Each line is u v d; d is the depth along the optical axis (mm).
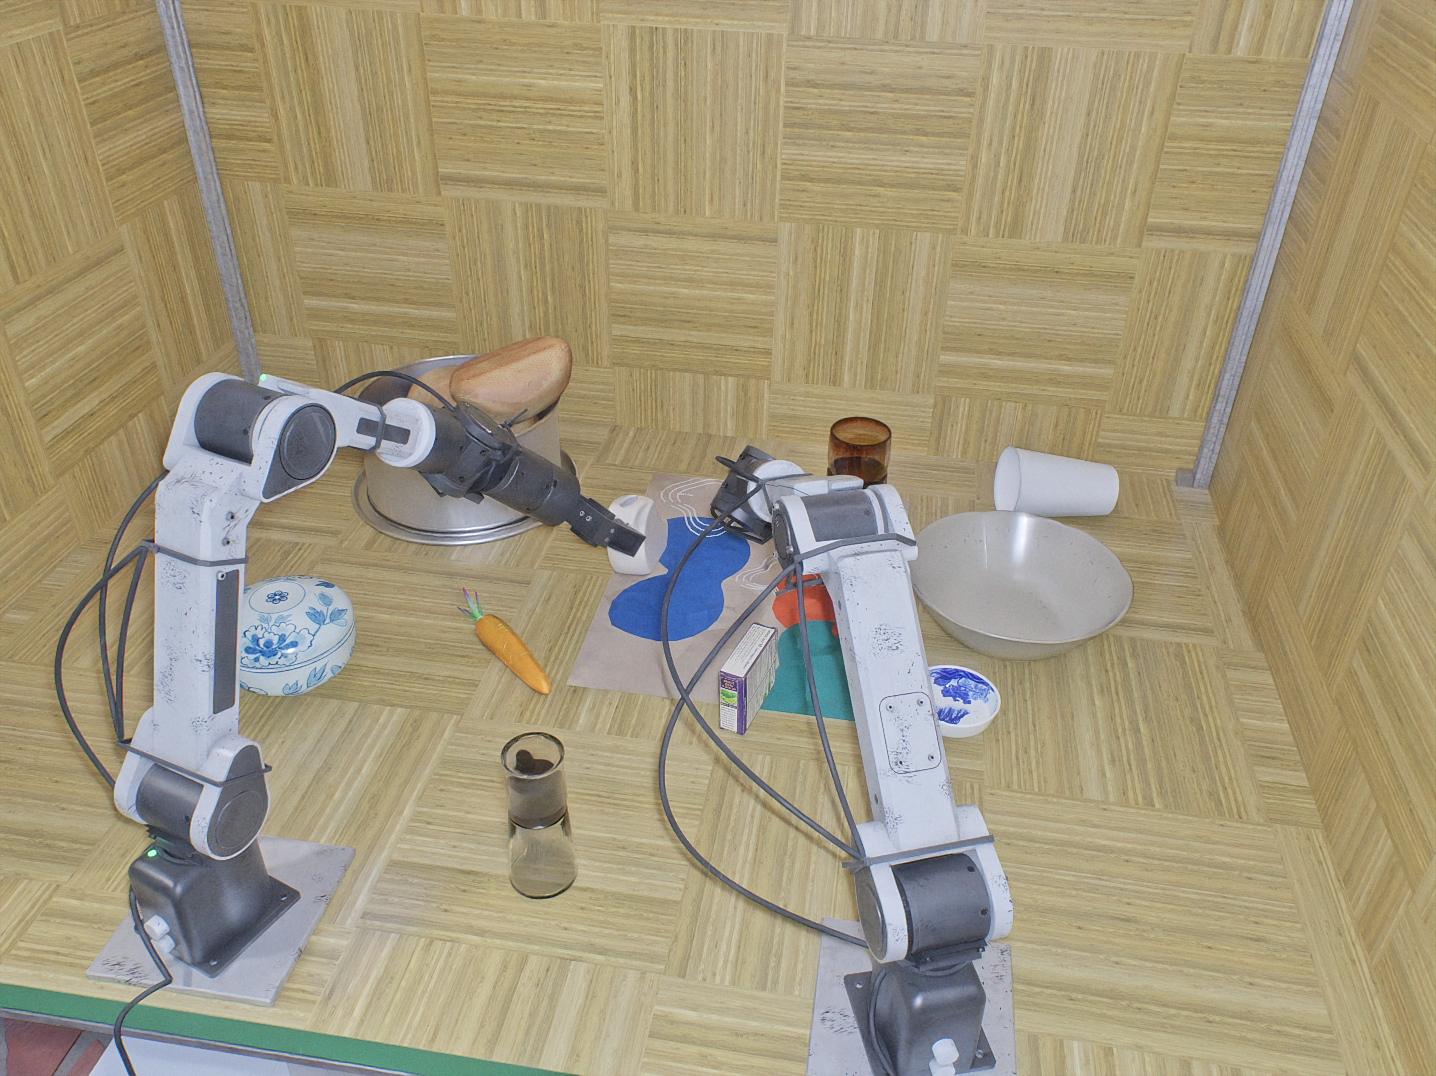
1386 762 959
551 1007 902
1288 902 999
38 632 1262
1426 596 922
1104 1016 905
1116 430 1546
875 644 840
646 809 1069
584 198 1492
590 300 1567
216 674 846
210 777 857
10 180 1229
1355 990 930
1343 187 1191
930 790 825
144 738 882
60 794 1073
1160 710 1193
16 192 1239
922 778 826
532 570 1372
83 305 1356
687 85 1396
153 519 1445
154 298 1482
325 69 1457
